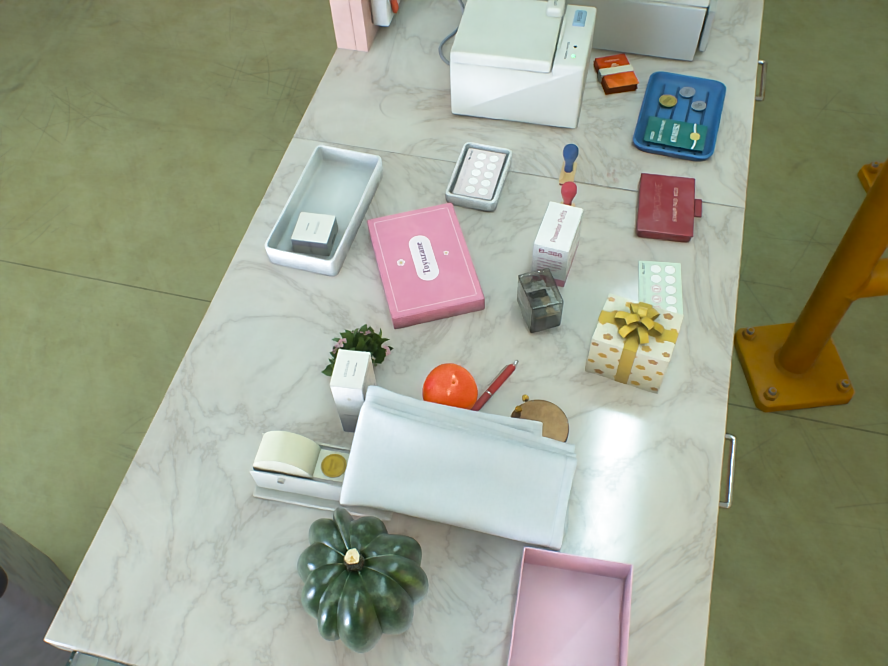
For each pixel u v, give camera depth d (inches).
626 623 32.52
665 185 45.84
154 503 37.63
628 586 33.43
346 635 30.18
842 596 69.46
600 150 48.41
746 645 67.66
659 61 52.36
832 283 68.26
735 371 81.39
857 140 97.40
